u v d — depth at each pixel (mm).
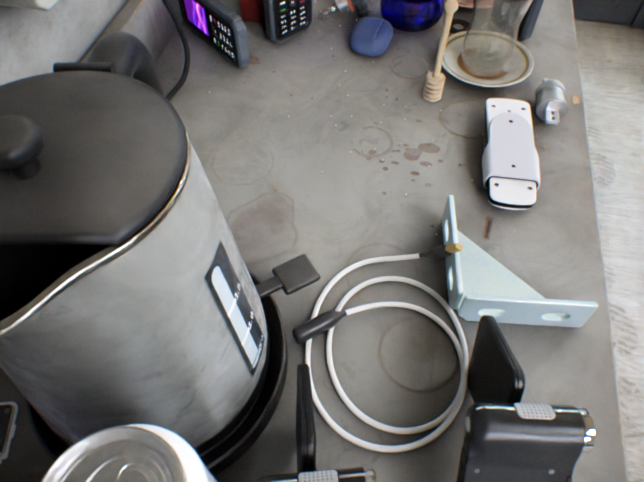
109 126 224
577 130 545
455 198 491
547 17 669
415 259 451
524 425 279
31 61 447
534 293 426
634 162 1758
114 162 213
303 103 572
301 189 499
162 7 610
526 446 280
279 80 596
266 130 547
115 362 238
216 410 315
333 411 375
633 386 1305
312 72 604
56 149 215
